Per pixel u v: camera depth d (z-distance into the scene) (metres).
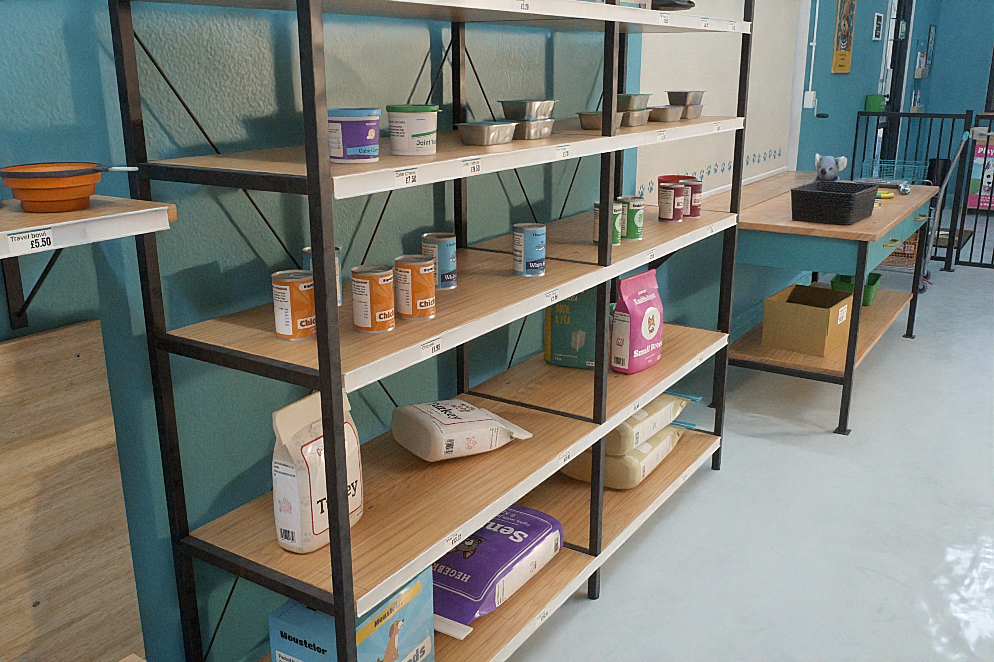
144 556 1.686
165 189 1.602
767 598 2.377
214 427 1.783
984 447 3.313
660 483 2.742
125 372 1.590
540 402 2.373
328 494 1.424
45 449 1.443
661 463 2.880
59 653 1.521
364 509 1.802
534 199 2.698
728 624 2.266
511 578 2.102
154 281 1.554
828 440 3.378
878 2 6.274
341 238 2.010
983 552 2.597
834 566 2.528
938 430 3.469
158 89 1.558
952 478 3.065
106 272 1.528
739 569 2.514
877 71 6.594
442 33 2.202
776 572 2.499
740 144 2.811
